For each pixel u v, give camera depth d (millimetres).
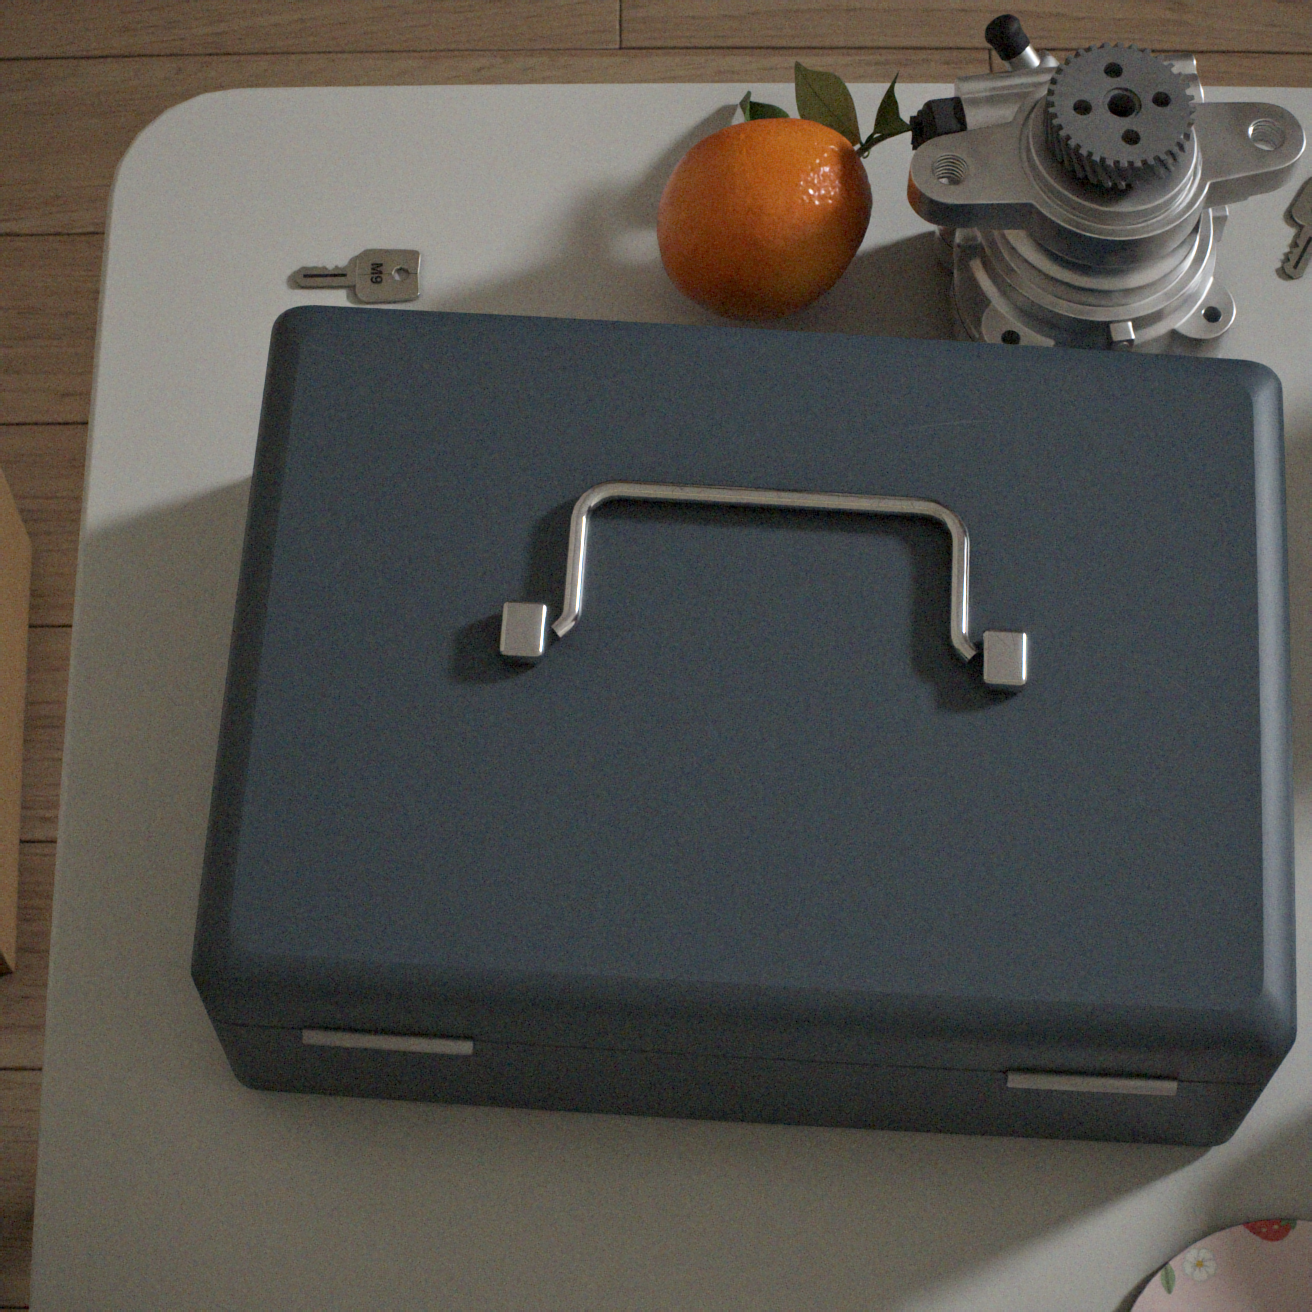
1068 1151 832
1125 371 823
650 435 814
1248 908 761
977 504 807
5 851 1613
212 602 897
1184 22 1877
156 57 1864
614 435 814
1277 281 943
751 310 896
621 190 955
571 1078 803
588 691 785
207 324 935
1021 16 1877
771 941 758
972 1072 776
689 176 888
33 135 1841
